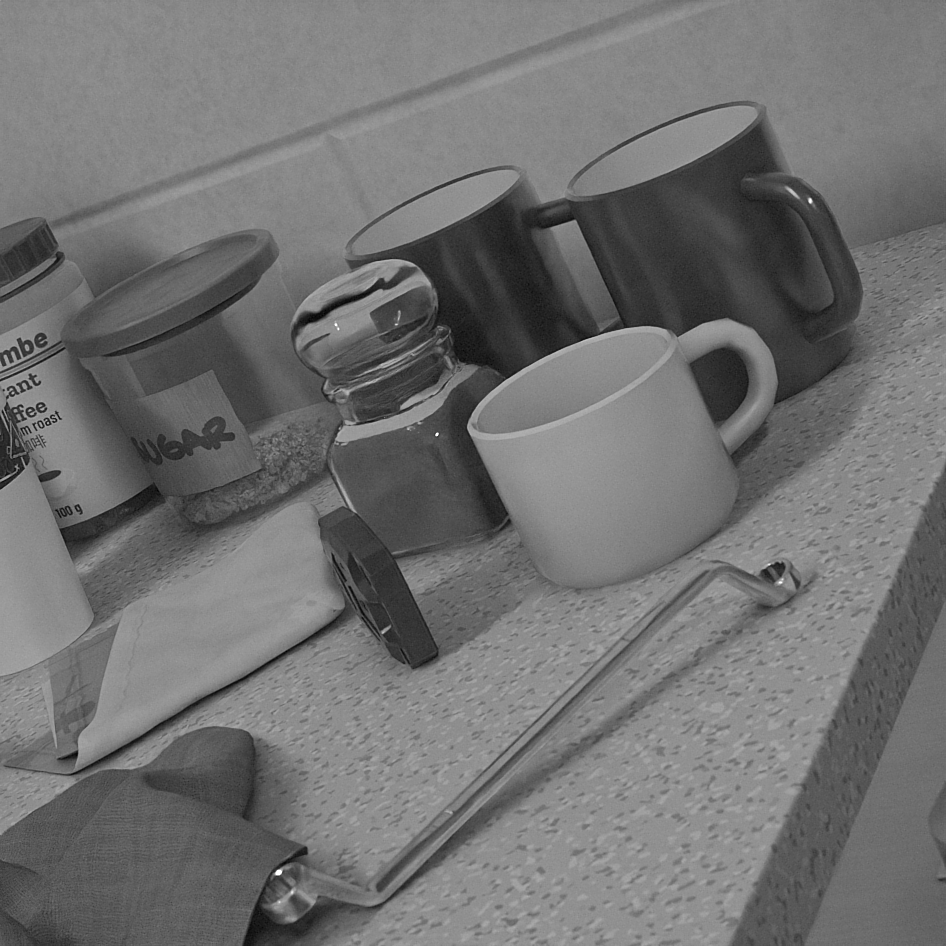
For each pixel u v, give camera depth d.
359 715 0.800
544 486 0.794
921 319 0.906
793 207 0.849
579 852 0.652
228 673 0.867
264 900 0.663
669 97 1.017
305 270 1.126
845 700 0.671
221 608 0.932
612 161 0.929
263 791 0.778
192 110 1.107
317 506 1.016
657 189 0.862
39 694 0.954
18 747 0.911
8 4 1.116
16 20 1.118
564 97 1.035
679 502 0.795
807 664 0.694
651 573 0.801
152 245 1.151
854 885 0.579
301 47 1.070
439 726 0.765
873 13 0.968
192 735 0.815
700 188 0.861
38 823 0.800
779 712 0.675
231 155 1.110
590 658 0.762
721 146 0.862
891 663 0.705
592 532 0.796
